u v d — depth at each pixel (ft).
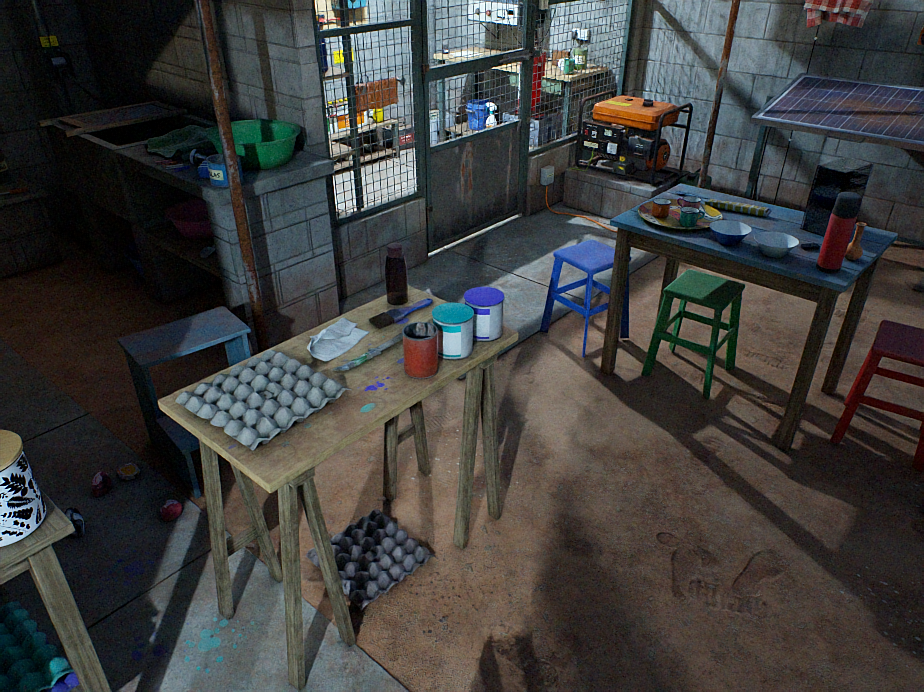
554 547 7.831
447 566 7.598
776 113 13.432
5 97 13.708
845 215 7.759
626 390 10.377
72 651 5.100
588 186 16.023
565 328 11.897
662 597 7.282
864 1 11.663
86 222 13.353
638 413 9.907
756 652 6.767
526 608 7.154
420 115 12.667
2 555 4.367
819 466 9.000
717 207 9.814
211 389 5.726
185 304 12.541
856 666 6.665
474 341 6.643
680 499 8.478
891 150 14.601
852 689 6.473
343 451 9.187
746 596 7.305
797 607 7.202
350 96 11.473
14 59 13.610
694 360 11.074
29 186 13.426
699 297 9.685
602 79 17.620
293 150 10.623
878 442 9.412
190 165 10.378
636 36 16.896
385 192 17.422
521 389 10.385
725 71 13.452
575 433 9.523
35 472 8.809
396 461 8.173
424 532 8.007
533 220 15.919
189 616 7.041
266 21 10.519
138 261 12.856
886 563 7.697
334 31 10.752
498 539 7.924
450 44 20.475
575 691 6.414
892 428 9.666
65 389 10.342
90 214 13.066
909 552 7.831
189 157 10.548
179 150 10.490
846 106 13.248
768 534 8.023
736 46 15.749
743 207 9.647
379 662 6.645
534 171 15.698
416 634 6.896
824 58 14.742
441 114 19.672
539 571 7.549
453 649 6.760
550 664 6.635
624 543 7.888
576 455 9.141
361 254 12.628
